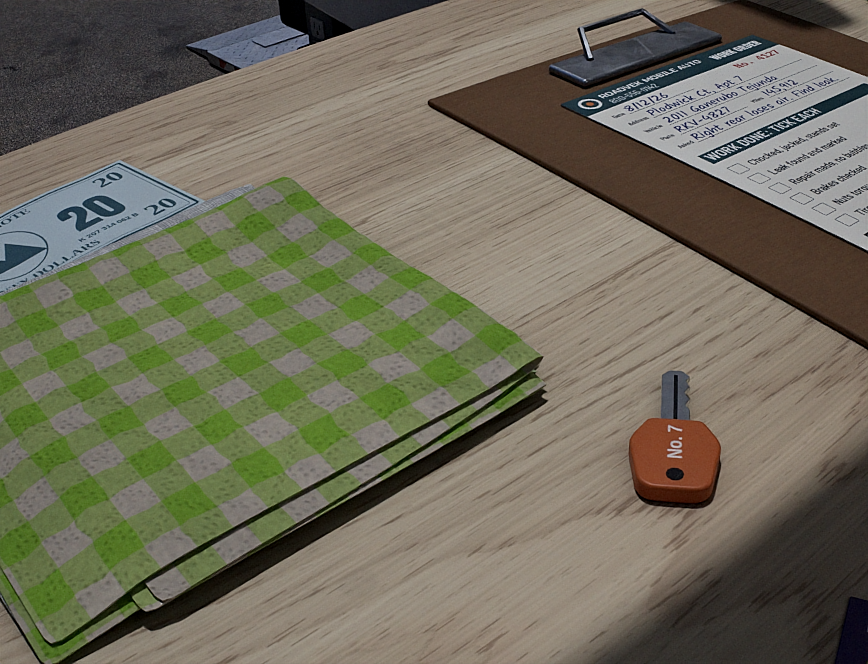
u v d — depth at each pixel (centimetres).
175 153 48.6
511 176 45.1
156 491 28.8
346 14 139.0
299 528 29.2
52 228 43.1
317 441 30.4
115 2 339.3
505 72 54.3
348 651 25.8
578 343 35.5
